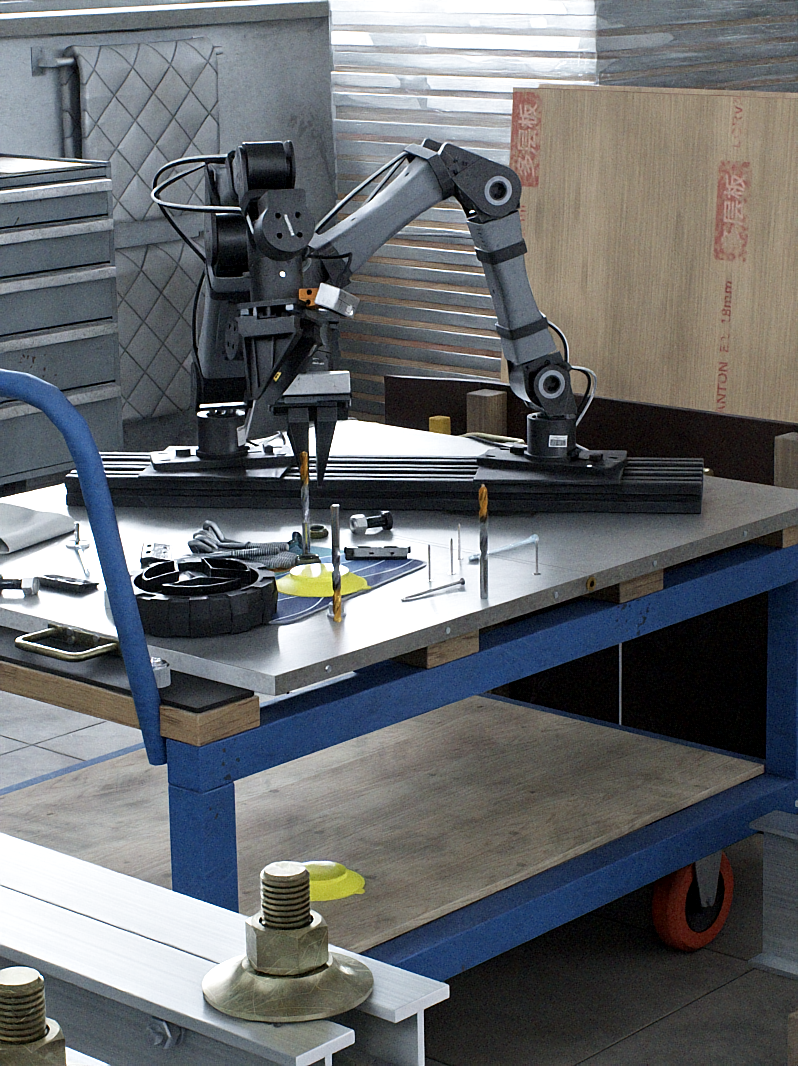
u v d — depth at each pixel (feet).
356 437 12.687
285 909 3.426
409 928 9.918
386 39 21.087
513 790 11.352
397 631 9.277
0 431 18.856
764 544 11.251
